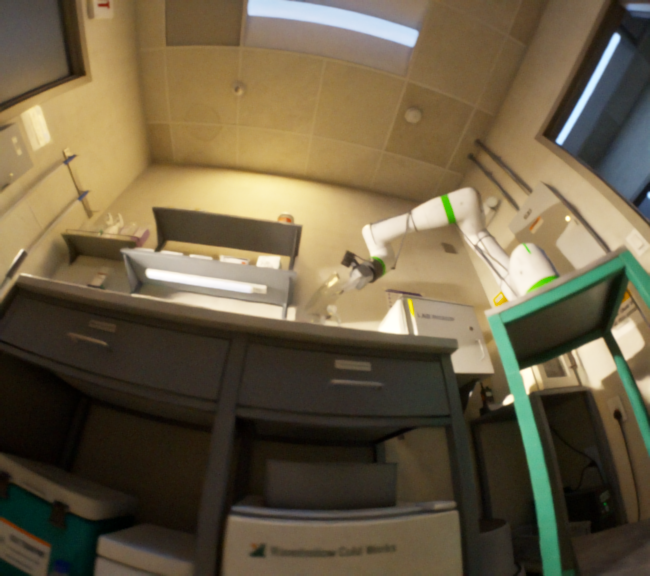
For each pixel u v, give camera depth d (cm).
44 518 28.7
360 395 55.3
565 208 102.2
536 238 122.2
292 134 193.5
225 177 204.2
